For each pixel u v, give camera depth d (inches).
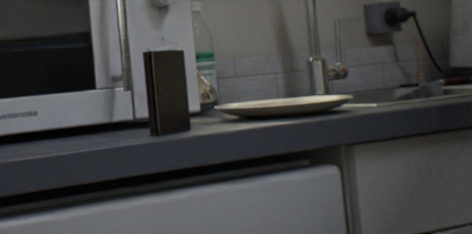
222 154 40.45
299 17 73.74
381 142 46.22
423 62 79.22
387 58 77.19
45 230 36.62
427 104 47.89
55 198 39.81
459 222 48.43
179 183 42.81
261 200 42.02
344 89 74.58
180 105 42.57
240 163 47.38
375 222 45.58
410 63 78.46
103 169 37.46
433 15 81.25
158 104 41.01
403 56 78.12
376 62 76.54
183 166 39.39
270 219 42.18
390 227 46.04
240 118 49.53
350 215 45.74
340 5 76.00
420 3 80.58
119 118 47.20
